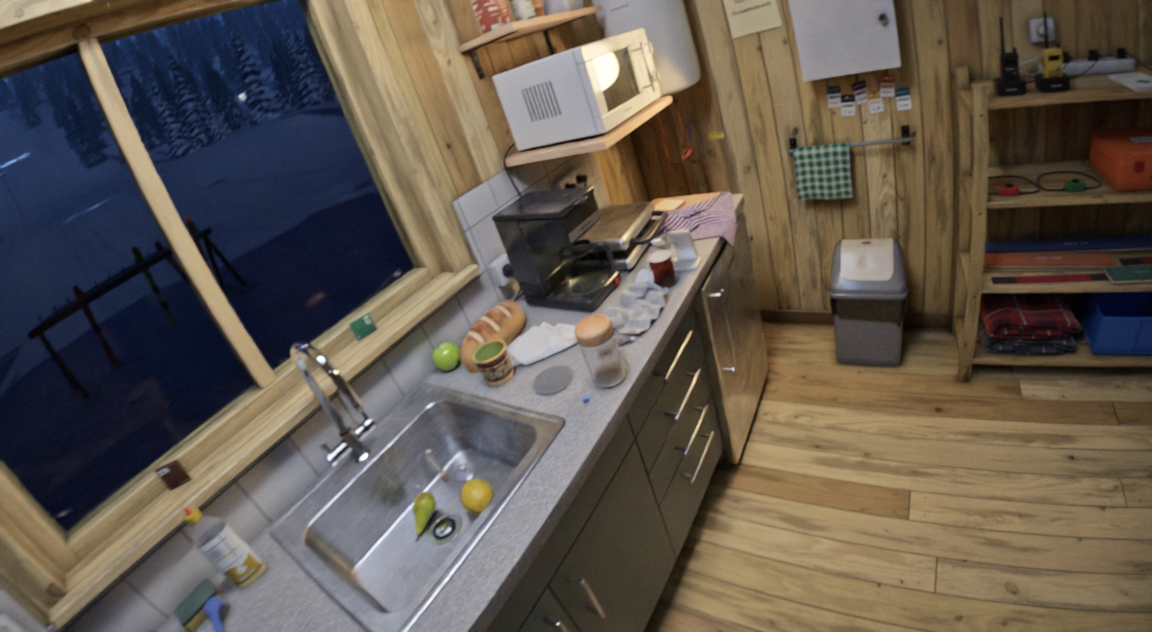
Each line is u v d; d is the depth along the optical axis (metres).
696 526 1.545
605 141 1.333
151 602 0.692
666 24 1.688
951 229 1.716
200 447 0.886
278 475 0.950
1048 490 1.104
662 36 1.699
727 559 1.395
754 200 2.159
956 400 1.564
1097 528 0.920
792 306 2.314
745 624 1.185
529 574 0.784
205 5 0.906
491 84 1.559
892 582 1.119
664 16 1.676
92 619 0.595
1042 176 1.315
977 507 1.186
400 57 1.268
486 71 1.541
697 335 1.439
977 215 1.343
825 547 1.304
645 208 1.615
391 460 1.072
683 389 1.346
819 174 1.856
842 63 1.552
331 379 0.836
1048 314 1.403
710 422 1.535
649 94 1.608
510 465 1.129
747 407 1.770
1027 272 1.400
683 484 1.349
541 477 0.855
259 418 0.985
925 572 1.098
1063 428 1.243
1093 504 0.983
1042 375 1.462
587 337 0.971
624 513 1.061
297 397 1.023
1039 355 1.427
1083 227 1.392
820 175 1.855
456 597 0.668
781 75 1.825
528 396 1.091
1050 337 1.379
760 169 2.072
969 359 1.565
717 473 1.719
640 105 1.549
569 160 1.890
